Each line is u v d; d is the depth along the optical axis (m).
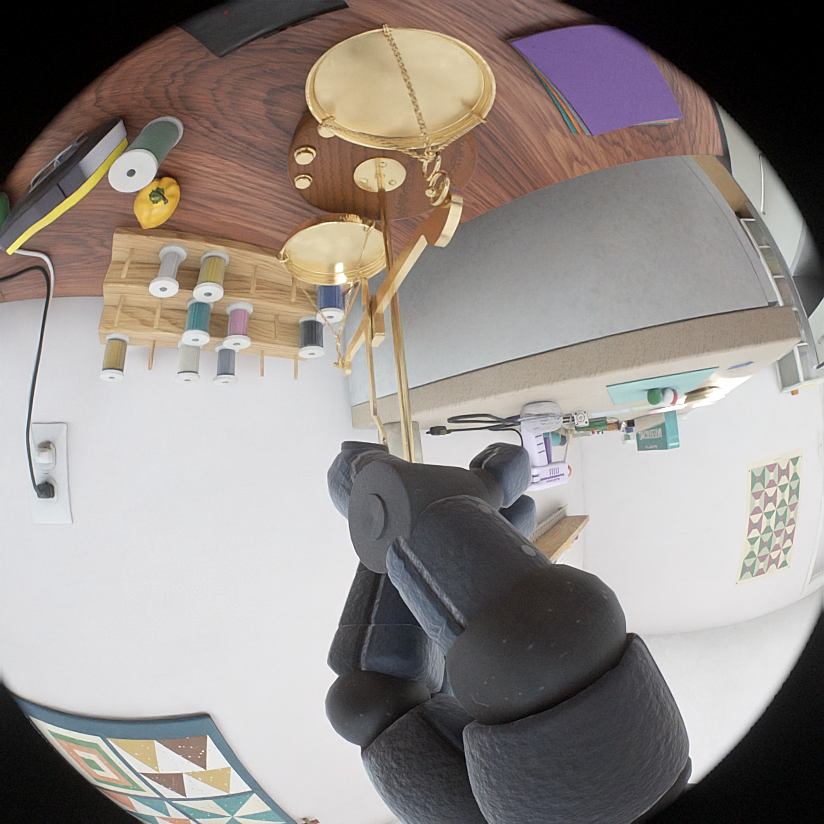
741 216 0.362
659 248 0.174
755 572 0.592
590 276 0.235
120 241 0.158
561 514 1.088
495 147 0.153
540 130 0.125
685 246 0.151
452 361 0.359
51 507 0.181
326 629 0.422
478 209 0.233
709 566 0.881
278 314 0.330
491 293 0.318
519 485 0.086
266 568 0.380
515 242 0.290
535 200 0.263
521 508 0.092
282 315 0.336
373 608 0.052
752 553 0.649
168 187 0.126
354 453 0.063
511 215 0.288
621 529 1.335
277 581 0.387
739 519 0.775
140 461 0.285
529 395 0.320
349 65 0.059
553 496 1.132
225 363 0.312
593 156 0.134
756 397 0.713
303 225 0.179
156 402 0.307
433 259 0.374
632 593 1.223
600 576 1.390
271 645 0.356
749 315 0.111
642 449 0.816
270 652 0.352
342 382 0.510
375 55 0.053
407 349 0.409
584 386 0.284
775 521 0.543
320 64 0.055
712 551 0.886
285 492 0.419
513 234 0.290
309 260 0.230
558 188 0.239
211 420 0.358
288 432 0.434
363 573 0.061
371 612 0.051
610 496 1.400
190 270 0.240
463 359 0.348
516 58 0.059
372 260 0.243
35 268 0.106
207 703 0.257
